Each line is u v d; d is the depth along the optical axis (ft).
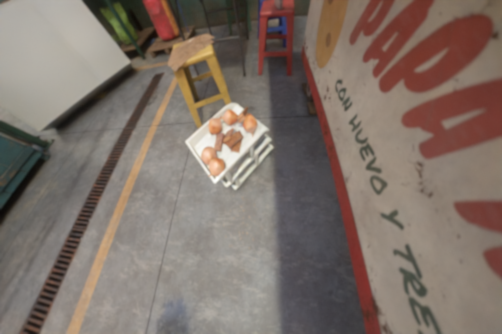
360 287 1.245
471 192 0.529
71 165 3.590
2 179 2.940
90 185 3.190
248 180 2.803
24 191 3.367
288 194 2.586
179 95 4.393
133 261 2.320
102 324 1.930
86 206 2.992
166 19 5.256
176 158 3.254
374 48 1.059
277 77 4.221
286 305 1.857
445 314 0.601
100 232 2.620
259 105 3.736
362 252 1.248
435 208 0.669
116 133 3.955
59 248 2.545
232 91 4.143
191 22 6.708
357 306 1.747
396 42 0.864
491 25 0.450
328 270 1.983
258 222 2.423
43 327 1.954
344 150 1.582
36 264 2.436
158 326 1.877
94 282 2.212
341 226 2.229
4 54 3.092
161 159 3.293
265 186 2.707
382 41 0.976
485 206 0.485
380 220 1.047
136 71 5.660
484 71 0.480
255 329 1.773
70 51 3.914
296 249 2.166
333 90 1.797
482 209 0.494
